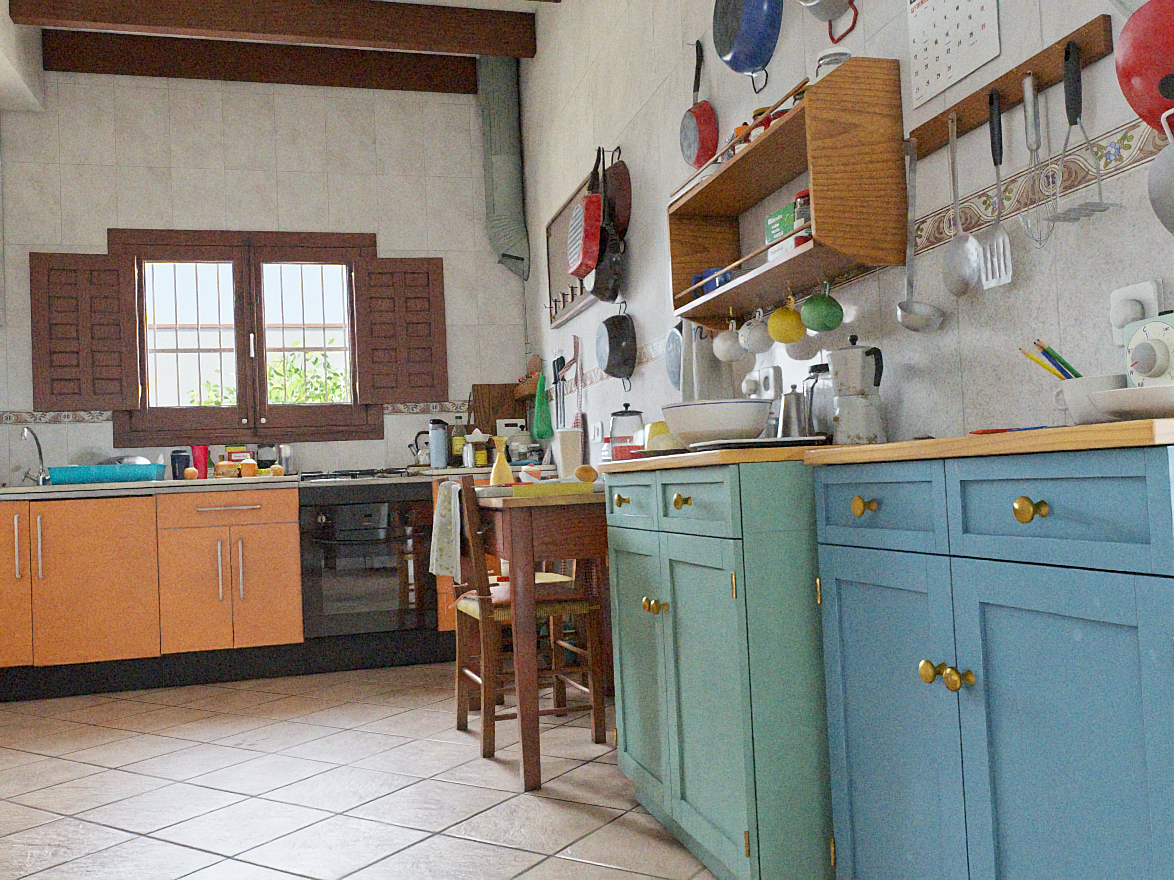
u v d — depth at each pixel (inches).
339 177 207.24
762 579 71.19
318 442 203.67
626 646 97.79
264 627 176.97
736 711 71.27
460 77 213.60
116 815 103.85
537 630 191.47
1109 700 43.99
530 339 210.66
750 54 97.51
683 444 85.02
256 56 202.96
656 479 86.35
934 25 71.89
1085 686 45.35
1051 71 60.12
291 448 197.85
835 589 66.53
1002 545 50.06
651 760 91.48
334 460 204.31
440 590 185.19
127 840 96.09
